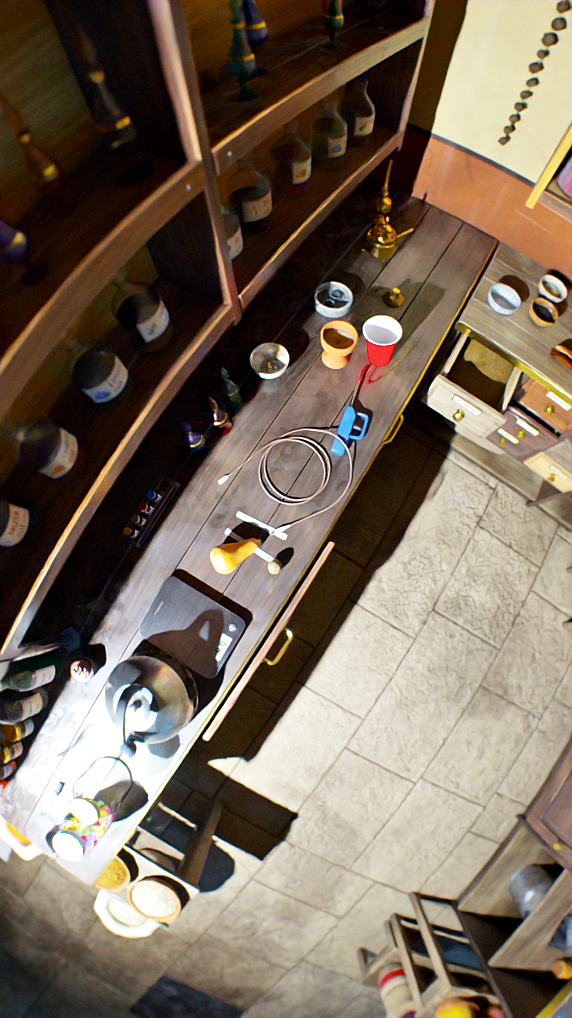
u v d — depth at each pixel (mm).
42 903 1472
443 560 1778
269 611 915
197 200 409
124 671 797
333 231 1095
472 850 1528
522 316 1041
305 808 1596
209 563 935
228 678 891
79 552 943
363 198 1124
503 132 727
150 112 295
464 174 949
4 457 556
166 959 1422
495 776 1597
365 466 967
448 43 598
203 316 623
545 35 452
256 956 1436
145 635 891
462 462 1851
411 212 1112
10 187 308
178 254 547
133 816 829
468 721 1651
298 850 1557
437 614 1739
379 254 1021
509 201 945
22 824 816
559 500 1724
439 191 1059
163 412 997
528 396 1147
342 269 1067
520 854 1433
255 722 1672
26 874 1506
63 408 600
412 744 1640
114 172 352
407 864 1528
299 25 427
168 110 286
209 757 1644
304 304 1046
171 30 198
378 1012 1331
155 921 949
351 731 1658
